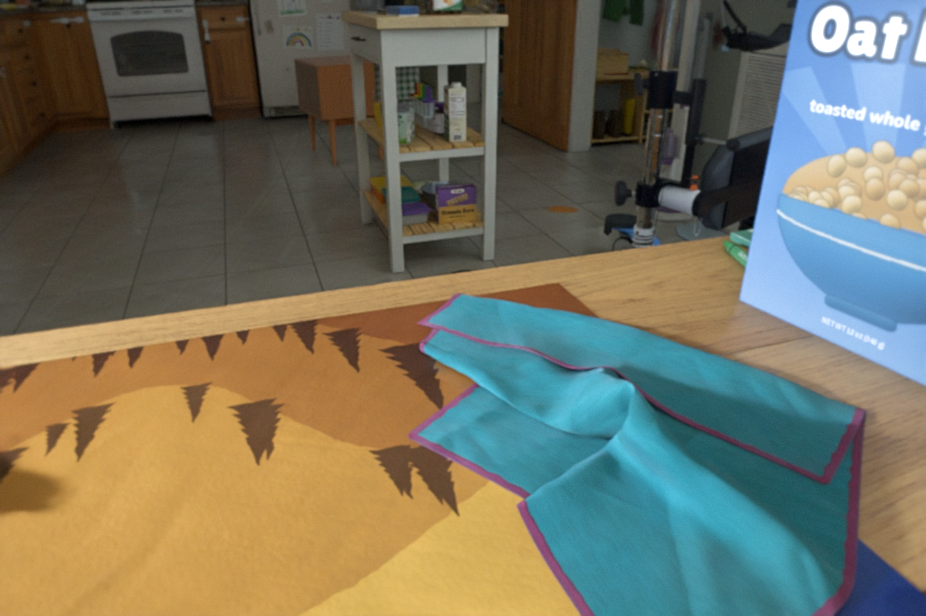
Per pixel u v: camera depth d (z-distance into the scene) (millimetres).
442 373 436
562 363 433
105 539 304
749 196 1559
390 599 275
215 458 358
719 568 286
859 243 437
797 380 427
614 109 4606
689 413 390
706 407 395
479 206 3177
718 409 394
